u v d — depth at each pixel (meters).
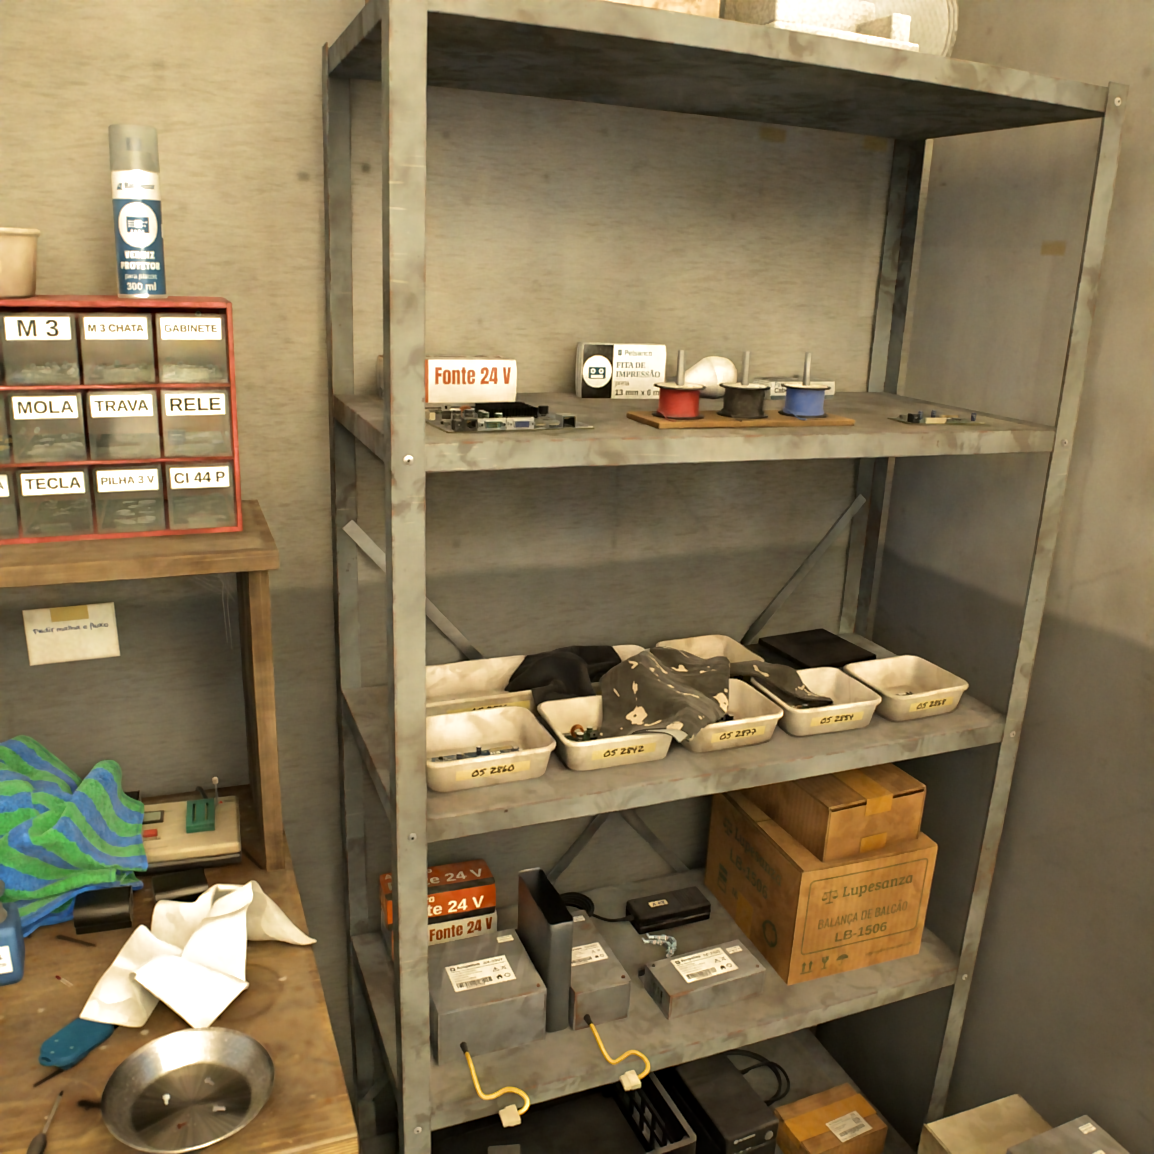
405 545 1.013
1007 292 1.460
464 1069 1.312
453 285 1.360
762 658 1.509
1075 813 1.412
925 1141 1.455
